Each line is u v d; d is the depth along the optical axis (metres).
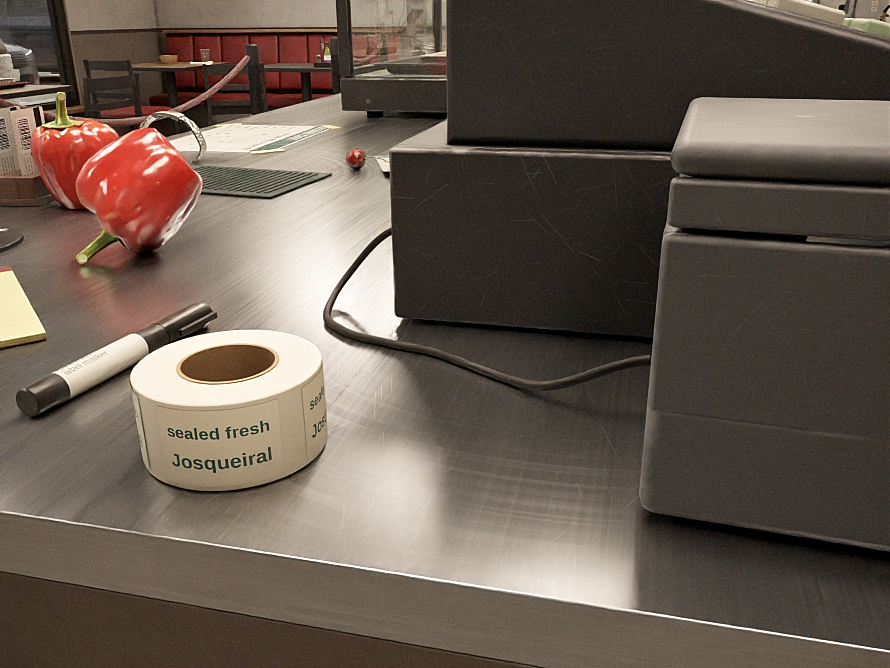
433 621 0.278
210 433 0.313
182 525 0.302
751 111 0.317
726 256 0.255
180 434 0.314
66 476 0.336
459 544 0.290
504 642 0.274
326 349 0.461
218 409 0.310
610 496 0.318
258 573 0.290
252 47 4.136
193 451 0.316
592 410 0.387
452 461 0.344
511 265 0.467
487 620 0.272
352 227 0.727
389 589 0.278
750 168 0.244
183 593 0.303
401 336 0.478
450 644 0.280
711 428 0.277
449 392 0.407
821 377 0.259
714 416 0.275
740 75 0.417
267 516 0.307
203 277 0.591
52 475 0.336
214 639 0.308
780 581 0.269
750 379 0.267
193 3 7.125
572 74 0.437
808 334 0.256
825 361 0.257
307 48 6.927
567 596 0.263
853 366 0.255
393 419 0.380
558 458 0.345
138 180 0.601
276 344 0.365
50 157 0.769
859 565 0.277
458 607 0.273
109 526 0.302
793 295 0.253
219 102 5.193
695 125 0.279
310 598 0.288
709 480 0.284
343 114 1.564
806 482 0.273
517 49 0.439
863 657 0.242
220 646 0.309
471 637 0.277
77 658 0.332
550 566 0.278
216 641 0.308
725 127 0.274
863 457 0.264
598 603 0.260
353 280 0.581
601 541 0.291
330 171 0.990
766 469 0.276
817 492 0.273
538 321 0.475
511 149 0.450
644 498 0.296
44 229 0.731
